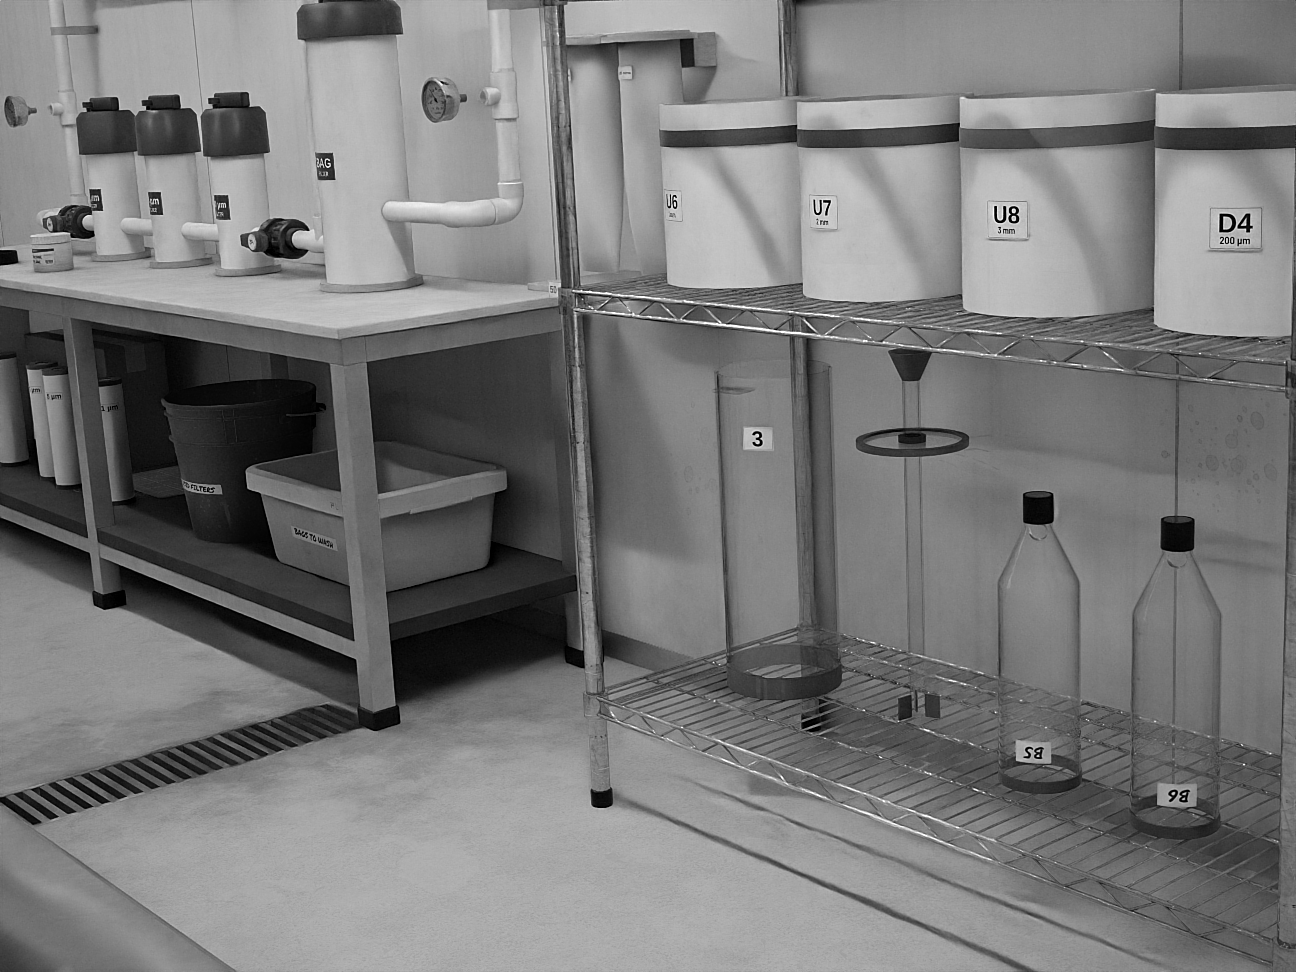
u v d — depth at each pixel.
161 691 3.133
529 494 3.290
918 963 2.074
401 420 3.574
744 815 2.499
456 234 3.320
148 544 3.457
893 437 2.589
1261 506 2.160
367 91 3.104
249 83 3.791
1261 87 1.880
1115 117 1.892
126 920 0.146
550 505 3.247
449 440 3.458
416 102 3.342
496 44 2.969
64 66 4.258
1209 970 2.024
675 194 2.322
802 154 2.155
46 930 0.147
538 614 3.331
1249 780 2.122
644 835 2.452
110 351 4.057
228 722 2.965
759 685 2.459
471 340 2.907
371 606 2.857
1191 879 2.242
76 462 3.958
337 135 3.118
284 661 3.257
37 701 3.116
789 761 2.679
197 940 2.222
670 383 2.938
